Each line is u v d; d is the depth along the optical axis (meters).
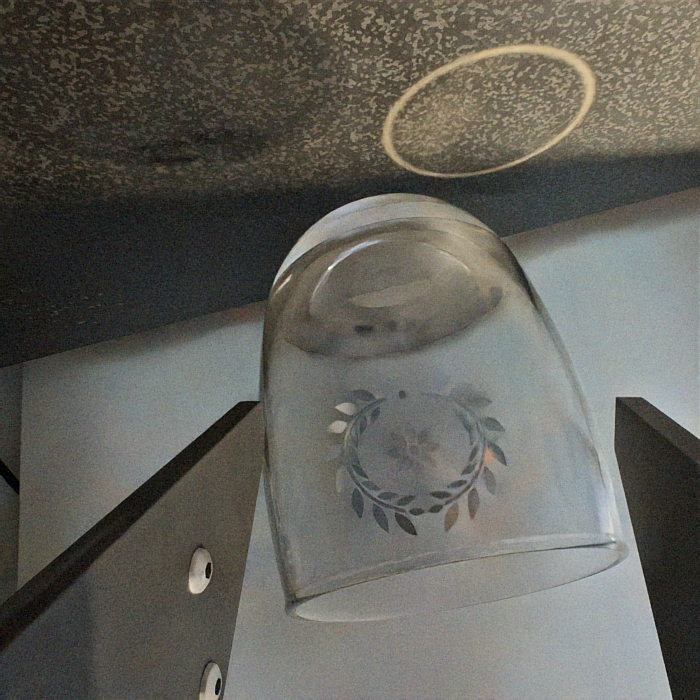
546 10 0.139
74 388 0.428
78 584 0.054
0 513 0.447
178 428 0.385
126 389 0.409
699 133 0.202
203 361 0.388
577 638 0.274
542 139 0.193
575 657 0.273
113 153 0.173
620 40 0.152
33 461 0.430
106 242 0.228
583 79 0.166
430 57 0.150
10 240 0.218
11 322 0.303
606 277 0.300
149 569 0.067
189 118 0.162
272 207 0.217
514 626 0.286
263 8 0.129
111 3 0.123
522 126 0.185
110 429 0.408
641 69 0.165
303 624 0.327
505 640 0.286
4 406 0.469
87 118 0.157
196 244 0.239
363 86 0.158
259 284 0.291
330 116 0.168
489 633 0.289
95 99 0.150
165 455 0.385
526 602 0.286
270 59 0.144
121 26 0.129
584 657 0.272
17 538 0.456
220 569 0.089
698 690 0.074
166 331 0.405
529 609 0.284
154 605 0.068
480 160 0.202
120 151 0.173
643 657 0.263
